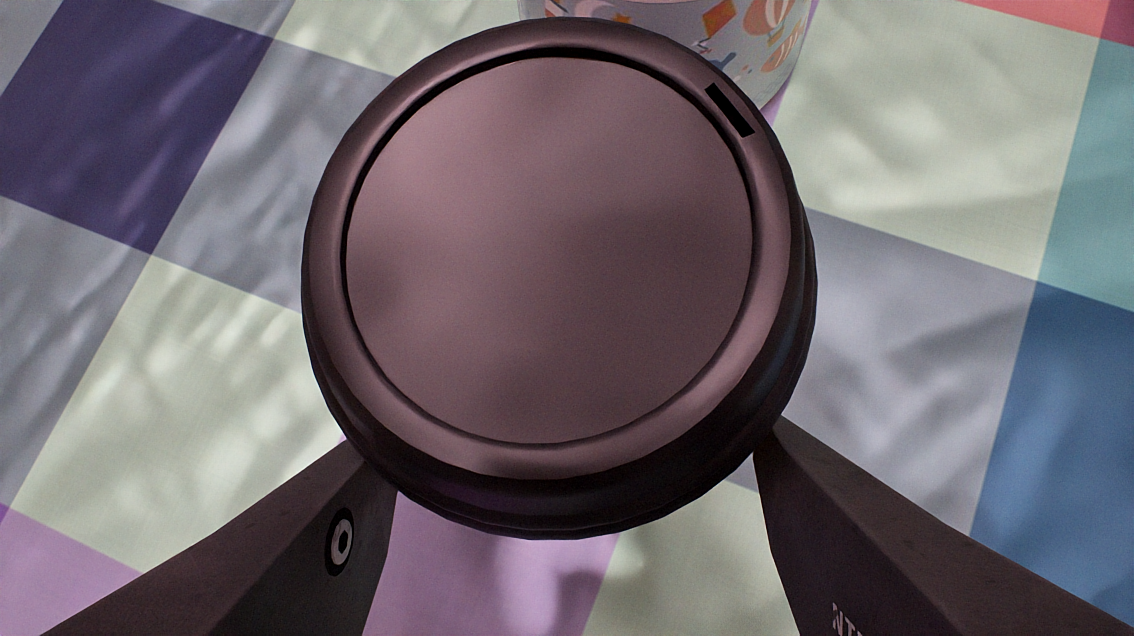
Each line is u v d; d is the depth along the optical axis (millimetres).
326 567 96
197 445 199
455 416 88
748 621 176
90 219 221
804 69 214
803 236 88
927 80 210
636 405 86
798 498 105
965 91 208
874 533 87
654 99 95
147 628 73
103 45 238
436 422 86
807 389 189
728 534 181
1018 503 178
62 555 194
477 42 98
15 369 210
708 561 180
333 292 92
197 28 237
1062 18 211
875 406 187
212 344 207
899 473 182
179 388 204
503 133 97
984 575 79
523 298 91
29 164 228
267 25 235
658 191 92
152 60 235
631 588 180
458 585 184
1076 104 204
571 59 98
